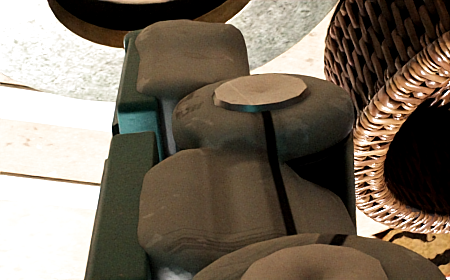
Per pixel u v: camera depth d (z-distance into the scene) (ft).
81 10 1.098
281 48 1.155
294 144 0.216
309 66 1.303
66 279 1.765
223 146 0.217
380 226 1.851
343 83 1.184
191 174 0.198
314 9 1.099
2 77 1.178
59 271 1.727
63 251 1.656
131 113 0.250
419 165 1.434
